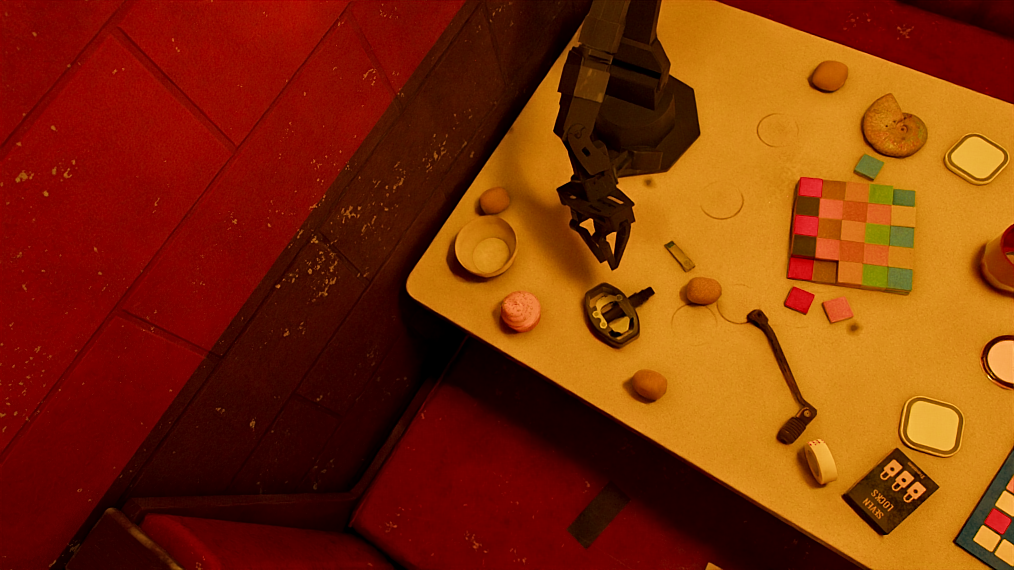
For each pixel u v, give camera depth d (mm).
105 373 777
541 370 1121
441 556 1345
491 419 1415
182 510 945
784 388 1041
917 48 1508
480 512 1359
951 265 1055
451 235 1232
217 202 797
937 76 1478
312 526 1312
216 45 700
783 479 1001
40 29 557
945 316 1032
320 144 897
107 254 707
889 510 945
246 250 874
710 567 1240
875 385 1019
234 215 829
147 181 706
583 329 1130
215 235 818
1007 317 1016
